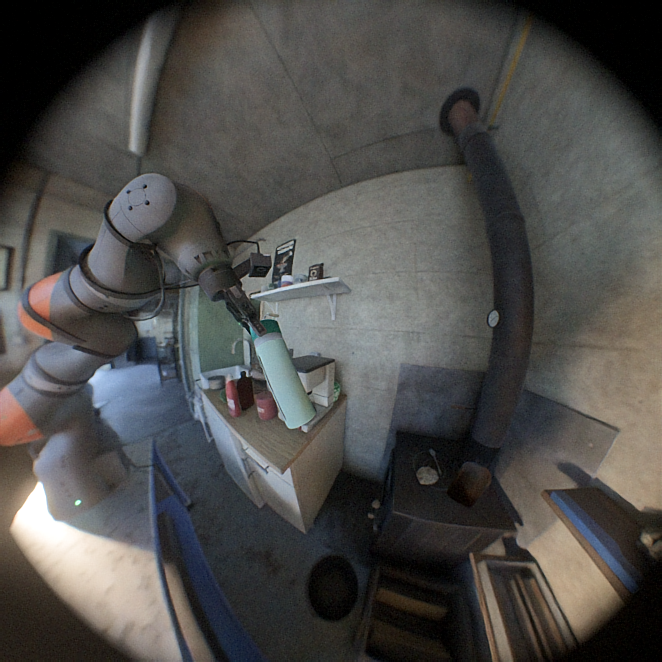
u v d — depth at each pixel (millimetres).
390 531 264
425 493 288
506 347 258
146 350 2614
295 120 274
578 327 125
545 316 221
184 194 83
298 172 594
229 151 346
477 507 196
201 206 113
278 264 1041
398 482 344
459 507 215
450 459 404
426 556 204
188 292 1030
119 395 850
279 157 467
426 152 395
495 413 266
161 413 978
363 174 619
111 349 119
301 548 347
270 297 921
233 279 190
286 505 401
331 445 653
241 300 179
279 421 512
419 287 630
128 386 1117
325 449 579
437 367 621
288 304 1006
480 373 518
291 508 386
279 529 423
